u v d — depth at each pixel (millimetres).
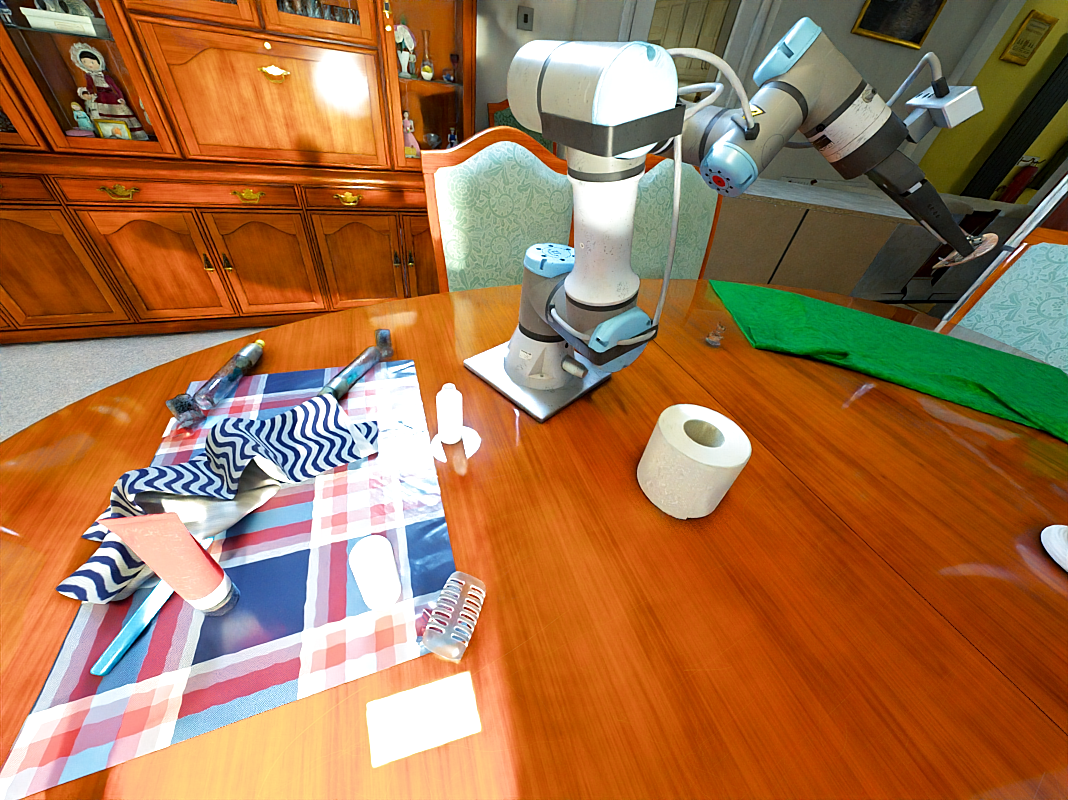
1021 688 372
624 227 385
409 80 1901
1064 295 1030
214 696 301
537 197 1022
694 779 296
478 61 2010
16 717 281
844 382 774
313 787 270
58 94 1461
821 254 1809
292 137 1608
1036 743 338
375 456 499
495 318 816
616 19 2003
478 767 287
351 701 309
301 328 707
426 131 2056
